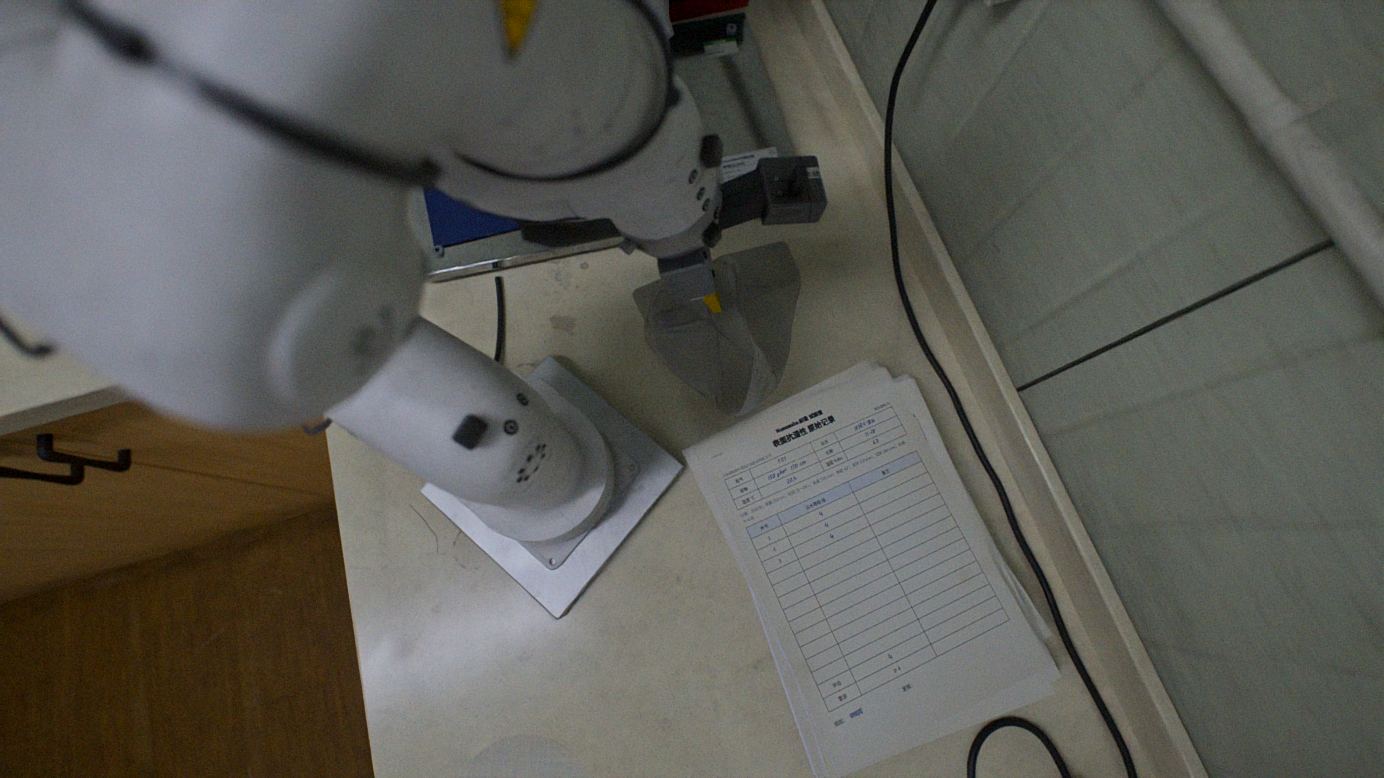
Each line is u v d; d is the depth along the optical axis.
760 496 0.548
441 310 0.649
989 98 0.510
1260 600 0.401
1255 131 0.307
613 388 0.626
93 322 0.121
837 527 0.541
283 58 0.111
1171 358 0.414
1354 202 0.282
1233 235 0.352
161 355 0.122
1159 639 0.499
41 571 1.238
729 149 0.682
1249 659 0.423
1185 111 0.358
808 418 0.571
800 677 0.504
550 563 0.553
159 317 0.118
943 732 0.495
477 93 0.152
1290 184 0.317
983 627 0.518
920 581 0.529
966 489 0.601
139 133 0.111
